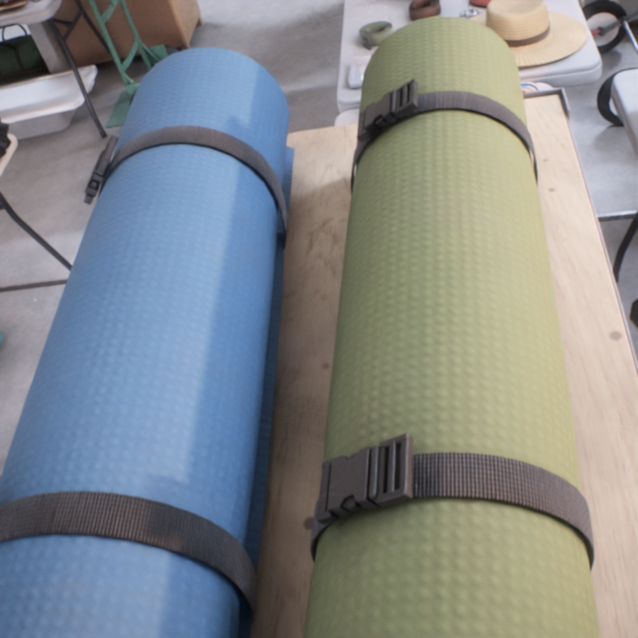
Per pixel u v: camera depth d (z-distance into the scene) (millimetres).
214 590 330
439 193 417
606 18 3205
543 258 416
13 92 4142
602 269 518
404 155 453
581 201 567
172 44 4194
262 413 466
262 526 418
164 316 400
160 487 338
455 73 500
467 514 291
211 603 325
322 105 3567
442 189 419
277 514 450
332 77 3720
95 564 307
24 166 3854
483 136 455
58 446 348
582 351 476
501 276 377
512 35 2103
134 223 450
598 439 433
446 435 315
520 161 460
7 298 3142
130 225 450
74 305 420
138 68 4299
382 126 490
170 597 310
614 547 389
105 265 431
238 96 555
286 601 412
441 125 461
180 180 475
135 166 496
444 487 297
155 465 344
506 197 423
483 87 494
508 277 379
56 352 399
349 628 279
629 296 2391
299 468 468
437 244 391
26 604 295
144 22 4104
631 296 2390
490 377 334
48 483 336
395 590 277
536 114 652
